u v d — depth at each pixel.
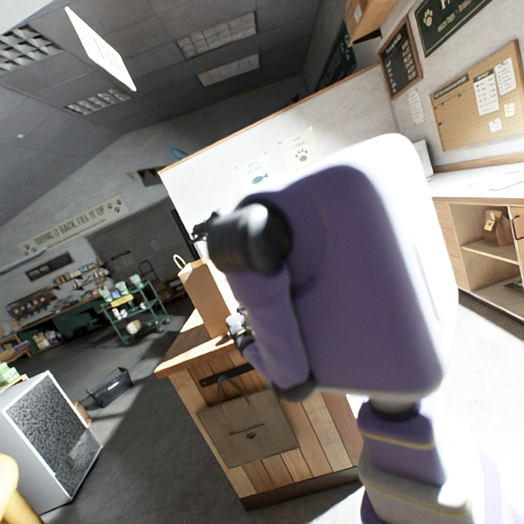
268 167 3.558
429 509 0.671
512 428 1.307
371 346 0.464
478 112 2.126
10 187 6.247
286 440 1.274
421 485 0.696
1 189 6.116
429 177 2.777
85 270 7.817
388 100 3.297
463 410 1.480
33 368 6.731
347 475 1.365
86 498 2.037
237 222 0.408
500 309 1.991
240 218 0.409
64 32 3.242
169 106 6.143
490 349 1.763
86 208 7.511
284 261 0.502
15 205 7.136
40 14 2.914
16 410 1.951
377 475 0.759
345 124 3.386
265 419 1.245
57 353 7.172
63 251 7.882
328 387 0.567
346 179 0.388
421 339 0.441
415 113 2.924
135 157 7.109
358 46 3.521
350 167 0.391
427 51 2.388
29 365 7.254
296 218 0.450
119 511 1.808
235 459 1.313
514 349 1.691
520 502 1.067
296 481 1.394
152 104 5.796
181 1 3.302
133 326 5.087
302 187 0.426
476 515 0.678
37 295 7.999
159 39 3.855
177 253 7.750
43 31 3.140
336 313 0.474
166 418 2.539
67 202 7.499
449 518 0.653
